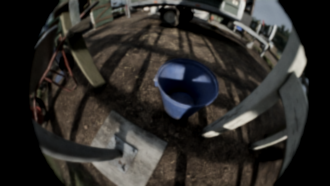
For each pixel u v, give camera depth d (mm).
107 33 1255
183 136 372
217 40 1166
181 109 279
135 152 297
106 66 625
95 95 456
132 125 373
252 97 128
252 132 362
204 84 380
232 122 181
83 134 300
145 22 1605
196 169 277
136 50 772
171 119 419
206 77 359
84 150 100
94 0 1090
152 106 452
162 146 330
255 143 272
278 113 425
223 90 548
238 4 491
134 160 280
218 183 212
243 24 858
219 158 300
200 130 391
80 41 221
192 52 801
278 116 403
